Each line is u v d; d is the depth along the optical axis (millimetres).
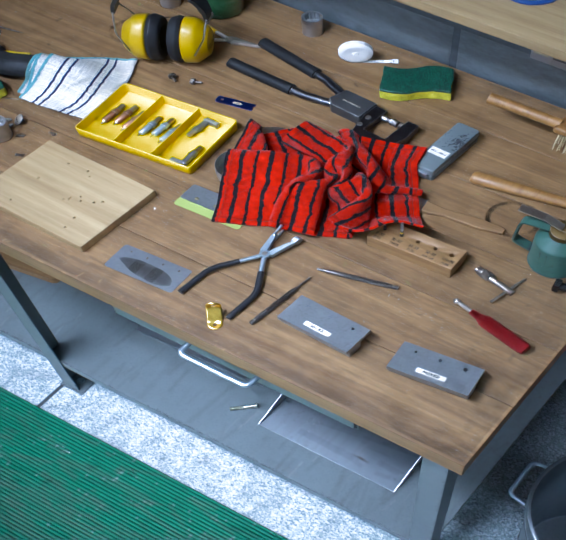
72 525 2219
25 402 2388
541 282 1569
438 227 1628
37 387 2417
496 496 2272
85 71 1769
